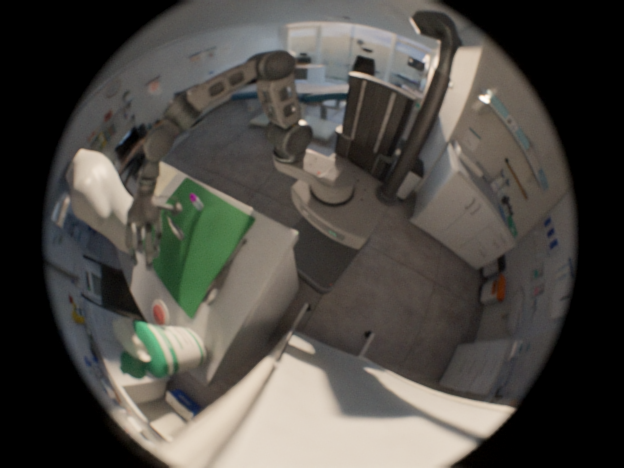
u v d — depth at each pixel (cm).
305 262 106.5
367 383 32.4
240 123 215.5
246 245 40.9
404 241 142.3
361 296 122.9
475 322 102.1
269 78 22.8
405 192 146.5
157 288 33.8
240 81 20.9
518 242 64.6
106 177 13.9
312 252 109.2
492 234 77.2
